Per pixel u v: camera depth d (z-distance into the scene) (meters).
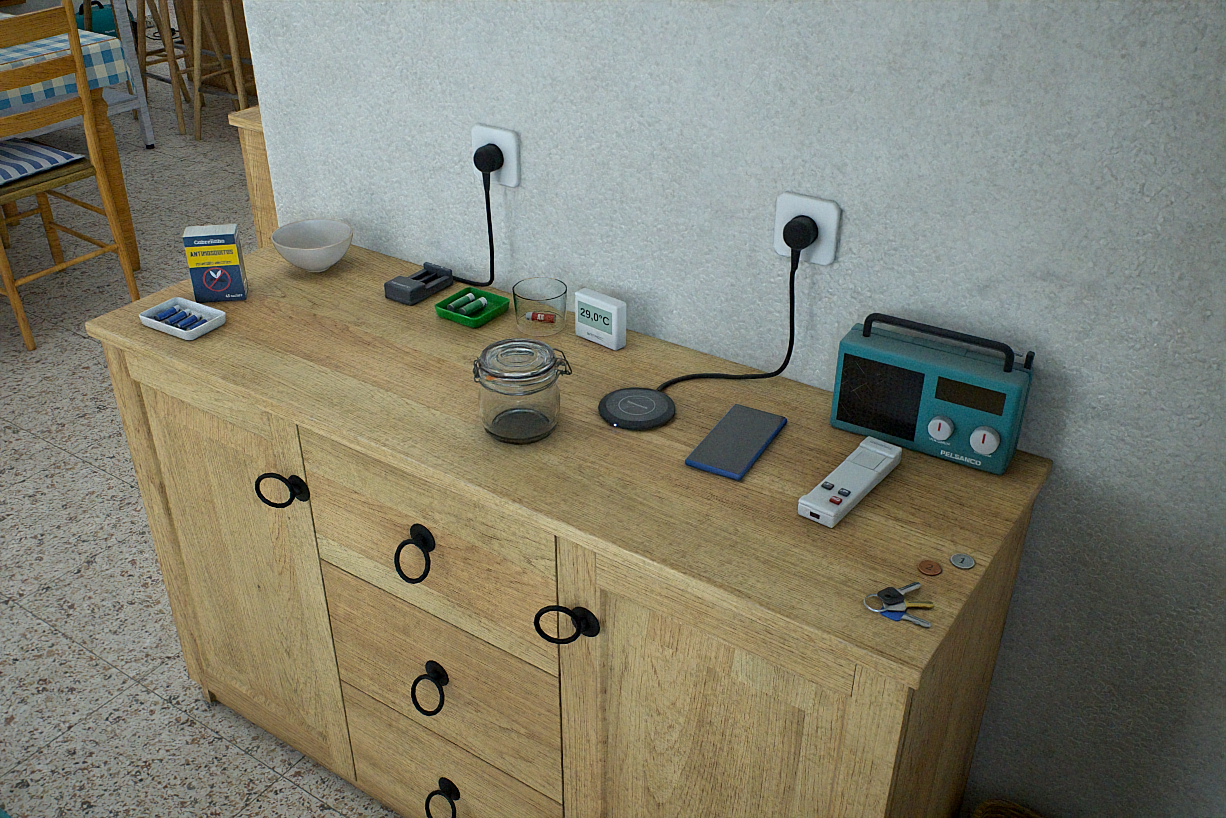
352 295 1.768
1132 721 1.473
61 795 1.934
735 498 1.306
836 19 1.291
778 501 1.301
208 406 1.613
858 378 1.381
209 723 2.073
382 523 1.490
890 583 1.177
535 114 1.596
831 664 1.141
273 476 1.548
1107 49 1.145
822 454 1.385
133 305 1.738
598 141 1.554
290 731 1.925
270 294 1.771
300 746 1.929
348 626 1.659
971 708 1.488
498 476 1.344
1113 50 1.142
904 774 1.209
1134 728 1.475
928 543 1.235
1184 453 1.280
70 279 3.722
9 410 3.014
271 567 1.716
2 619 2.313
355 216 1.908
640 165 1.532
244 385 1.528
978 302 1.342
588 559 1.285
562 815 1.552
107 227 4.104
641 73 1.468
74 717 2.086
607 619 1.325
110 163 3.576
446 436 1.419
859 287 1.423
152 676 2.175
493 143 1.649
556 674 1.416
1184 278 1.199
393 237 1.877
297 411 1.471
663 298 1.609
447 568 1.451
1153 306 1.229
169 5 7.311
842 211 1.391
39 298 3.600
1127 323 1.253
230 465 1.652
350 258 1.890
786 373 1.544
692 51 1.413
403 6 1.648
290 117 1.893
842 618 1.131
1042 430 1.367
